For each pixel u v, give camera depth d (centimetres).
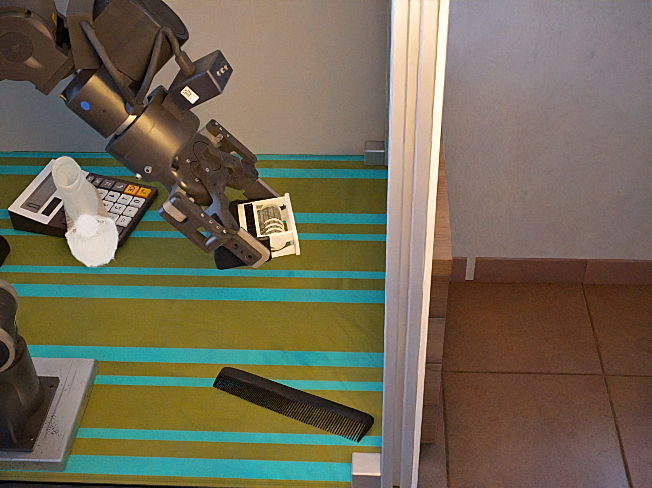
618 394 217.2
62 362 102.9
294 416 98.4
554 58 204.7
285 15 122.5
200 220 74.9
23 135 137.7
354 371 103.2
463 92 211.6
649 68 205.0
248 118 133.5
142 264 118.5
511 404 215.6
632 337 231.4
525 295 244.4
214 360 105.0
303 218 125.1
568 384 219.9
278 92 130.4
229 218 77.9
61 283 116.0
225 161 81.3
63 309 112.3
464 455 204.6
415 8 57.6
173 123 75.7
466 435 208.9
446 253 160.8
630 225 234.4
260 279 115.6
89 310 112.0
